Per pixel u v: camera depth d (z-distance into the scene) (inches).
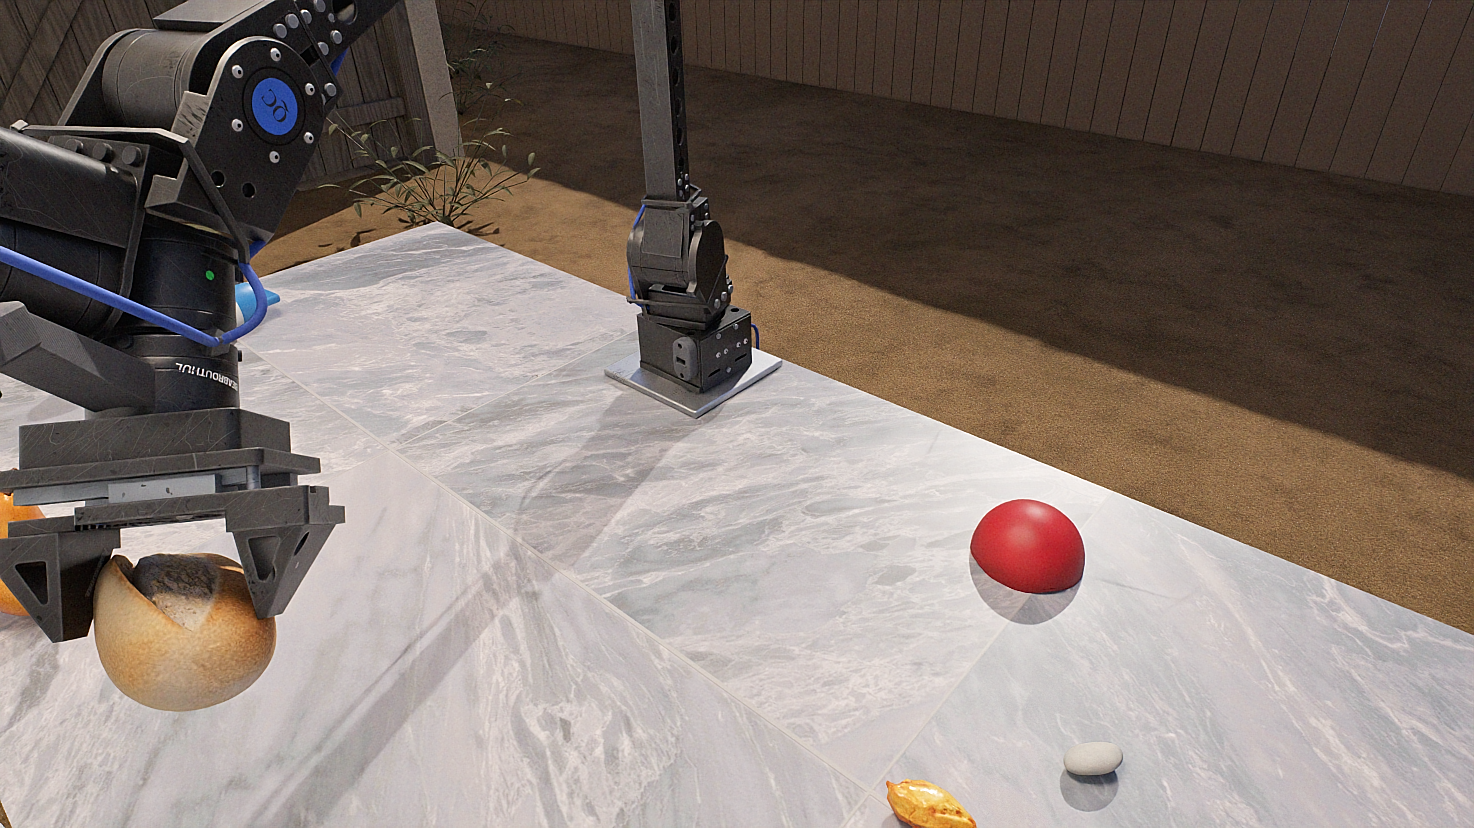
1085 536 28.98
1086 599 26.54
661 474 32.46
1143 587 26.92
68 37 129.72
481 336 42.34
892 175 164.47
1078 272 124.70
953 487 31.39
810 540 29.13
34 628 26.54
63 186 12.30
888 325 112.03
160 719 23.57
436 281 48.10
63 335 11.93
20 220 11.87
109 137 14.80
